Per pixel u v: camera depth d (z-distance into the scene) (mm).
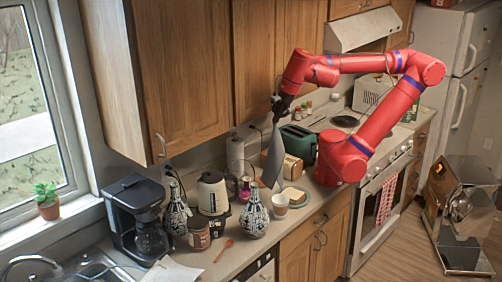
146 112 1599
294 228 2173
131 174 1916
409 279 2982
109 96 1697
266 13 1932
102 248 1951
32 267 1778
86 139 1814
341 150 2196
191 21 1622
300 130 2630
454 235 2933
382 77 3278
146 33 1487
